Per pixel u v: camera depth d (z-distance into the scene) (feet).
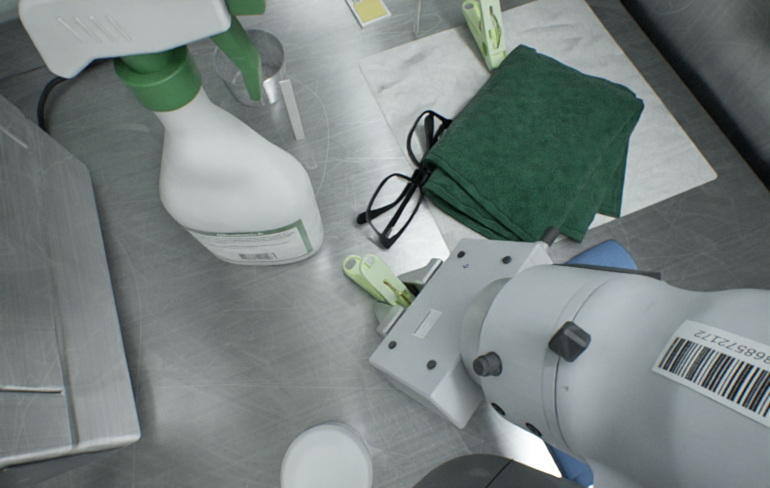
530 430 0.670
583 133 1.298
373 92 1.497
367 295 1.265
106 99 1.523
